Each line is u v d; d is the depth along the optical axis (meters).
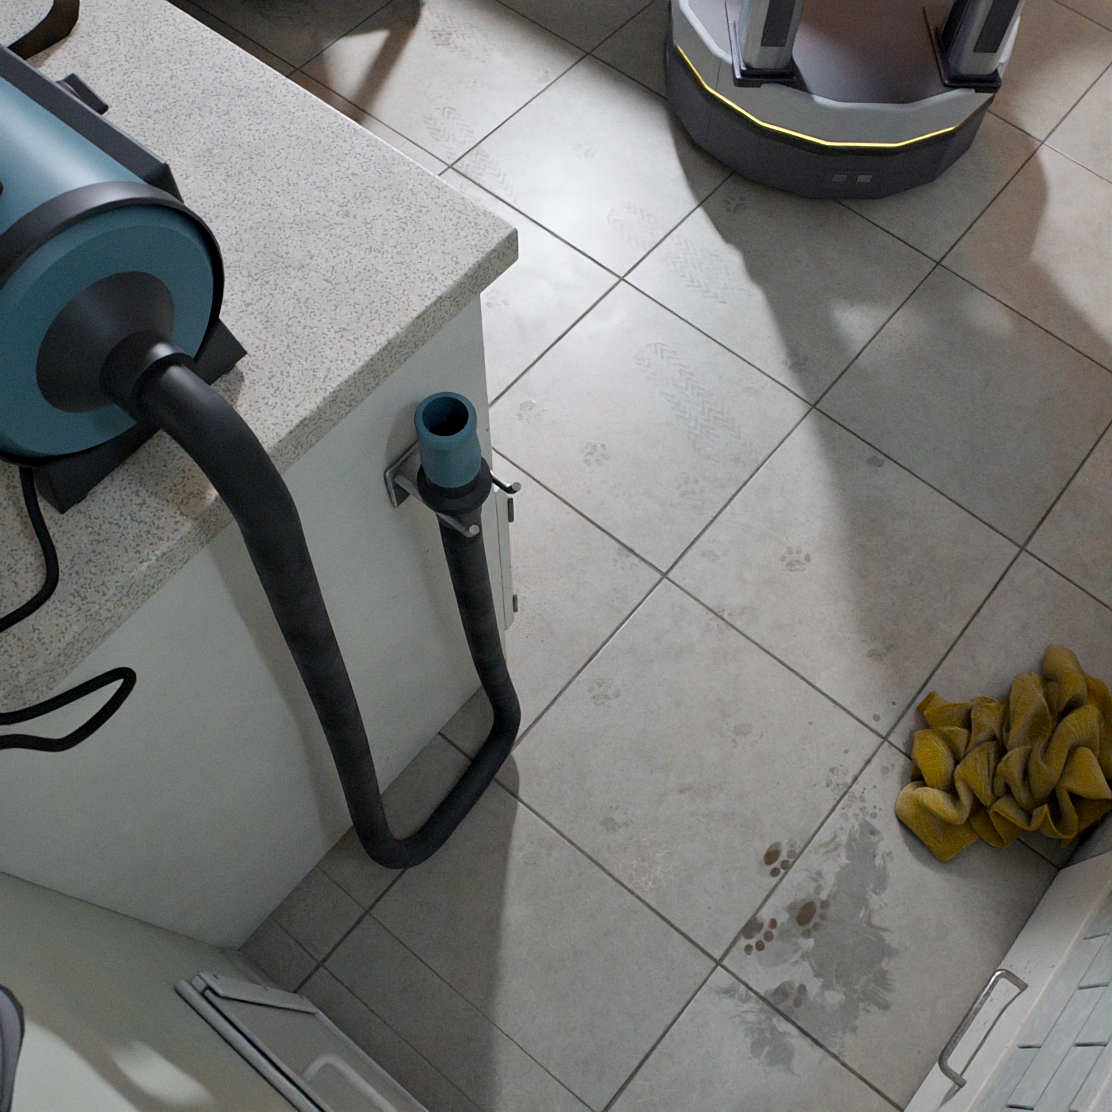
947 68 1.821
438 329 0.844
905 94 1.813
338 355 0.793
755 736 1.608
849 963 1.477
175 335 0.705
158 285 0.659
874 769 1.590
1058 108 2.159
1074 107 2.164
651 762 1.588
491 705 1.513
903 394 1.862
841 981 1.467
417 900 1.499
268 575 0.742
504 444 1.801
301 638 0.847
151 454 0.756
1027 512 1.773
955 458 1.812
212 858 1.168
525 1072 1.411
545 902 1.502
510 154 2.064
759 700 1.630
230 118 0.888
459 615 1.337
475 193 2.021
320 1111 0.911
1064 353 1.907
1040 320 1.935
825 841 1.546
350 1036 1.423
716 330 1.906
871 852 1.540
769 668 1.652
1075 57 2.225
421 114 2.103
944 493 1.784
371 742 1.369
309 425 0.779
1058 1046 1.115
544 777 1.575
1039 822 1.492
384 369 0.815
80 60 0.915
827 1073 1.418
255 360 0.790
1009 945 1.490
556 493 1.766
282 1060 0.932
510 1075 1.409
